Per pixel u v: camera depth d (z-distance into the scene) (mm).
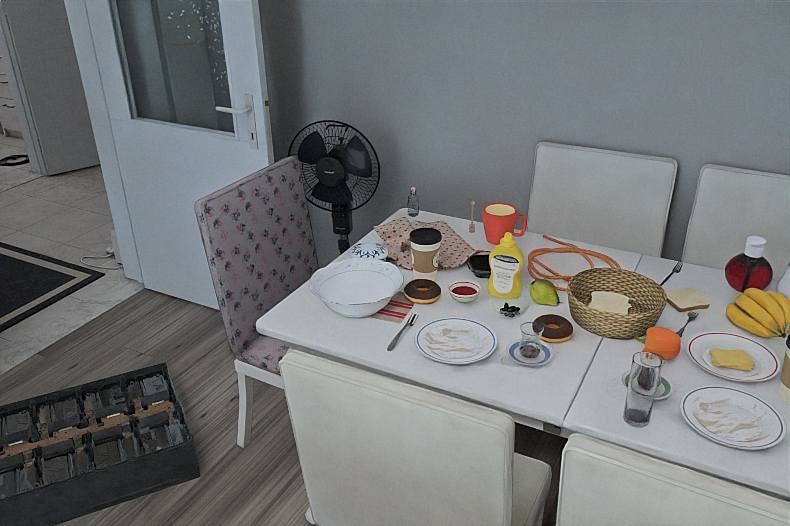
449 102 2752
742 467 1404
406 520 1486
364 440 1399
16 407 2565
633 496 1146
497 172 2783
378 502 1498
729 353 1715
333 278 2010
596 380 1657
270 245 2365
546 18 2444
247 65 2686
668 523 1138
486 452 1257
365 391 1327
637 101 2419
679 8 2239
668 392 1594
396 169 3000
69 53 4829
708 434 1460
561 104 2547
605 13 2348
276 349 2307
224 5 2618
